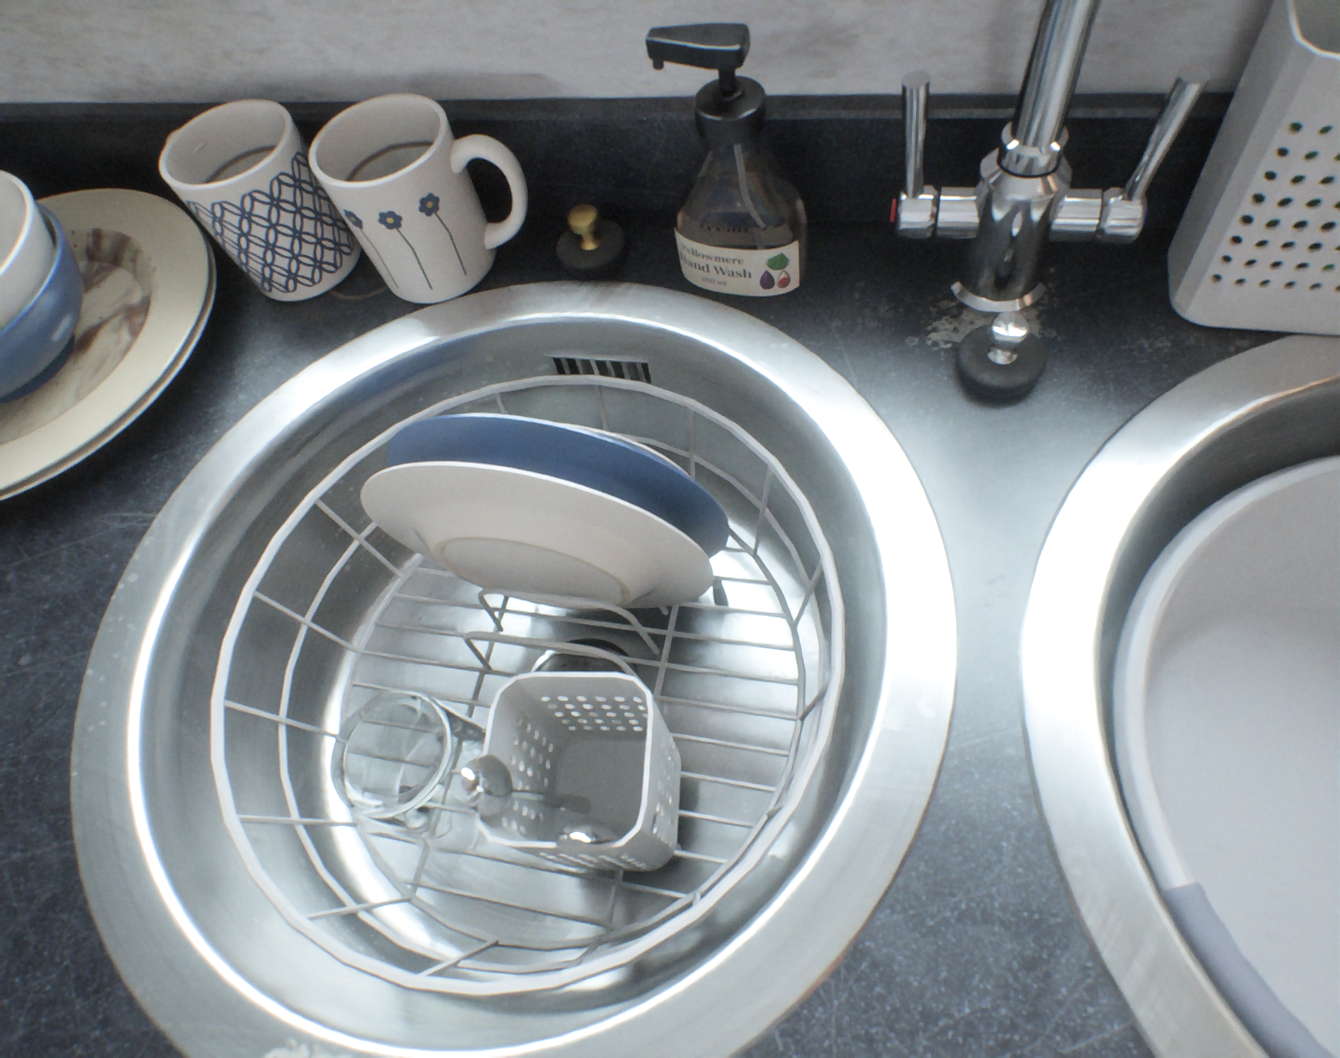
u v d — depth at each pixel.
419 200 0.460
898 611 0.381
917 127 0.390
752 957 0.320
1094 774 0.335
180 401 0.517
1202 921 0.331
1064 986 0.302
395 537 0.489
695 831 0.501
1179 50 0.403
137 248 0.558
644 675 0.557
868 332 0.466
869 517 0.408
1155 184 0.449
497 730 0.405
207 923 0.365
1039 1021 0.298
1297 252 0.383
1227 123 0.387
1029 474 0.408
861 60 0.438
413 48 0.483
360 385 0.507
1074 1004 0.299
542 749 0.469
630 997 0.448
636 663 0.562
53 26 0.518
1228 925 0.437
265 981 0.350
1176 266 0.440
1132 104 0.419
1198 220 0.412
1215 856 0.453
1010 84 0.434
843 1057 0.301
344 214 0.471
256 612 0.509
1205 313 0.427
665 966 0.462
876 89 0.450
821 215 0.510
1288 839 0.452
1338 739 0.473
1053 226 0.415
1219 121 0.412
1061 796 0.332
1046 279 0.459
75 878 0.375
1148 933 0.306
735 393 0.492
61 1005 0.349
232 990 0.341
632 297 0.503
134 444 0.504
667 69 0.464
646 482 0.413
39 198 0.640
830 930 0.320
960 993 0.306
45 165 0.606
